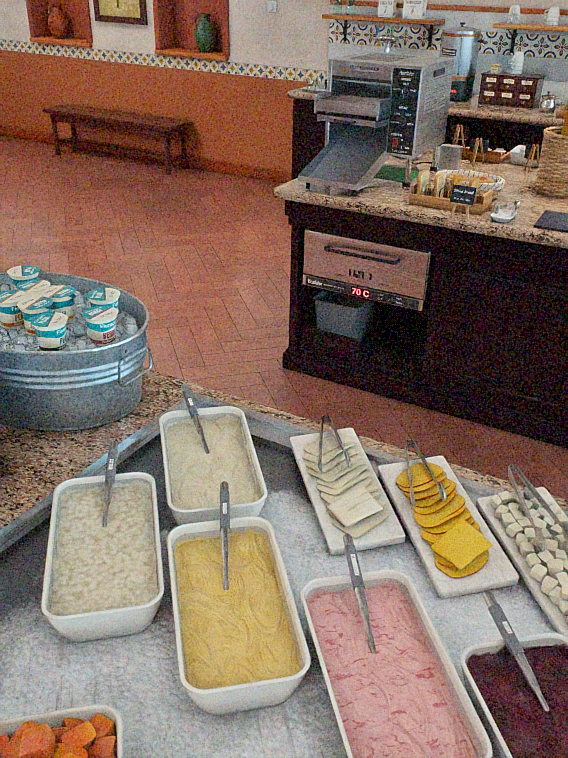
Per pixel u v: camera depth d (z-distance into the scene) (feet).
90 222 19.099
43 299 5.238
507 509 4.325
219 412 5.100
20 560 4.108
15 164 24.187
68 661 3.527
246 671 3.321
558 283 9.706
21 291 5.354
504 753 2.925
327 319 11.999
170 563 3.760
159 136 23.158
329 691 3.125
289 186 11.012
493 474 9.962
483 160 12.461
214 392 5.678
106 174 23.390
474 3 18.367
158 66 23.465
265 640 3.474
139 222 19.204
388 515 4.350
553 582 3.856
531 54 18.179
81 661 3.529
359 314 11.777
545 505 4.280
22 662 3.518
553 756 2.966
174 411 5.033
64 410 5.063
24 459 4.865
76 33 25.364
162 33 23.024
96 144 25.068
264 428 5.241
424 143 11.111
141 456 4.990
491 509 4.394
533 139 16.939
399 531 4.260
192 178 23.233
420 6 18.386
